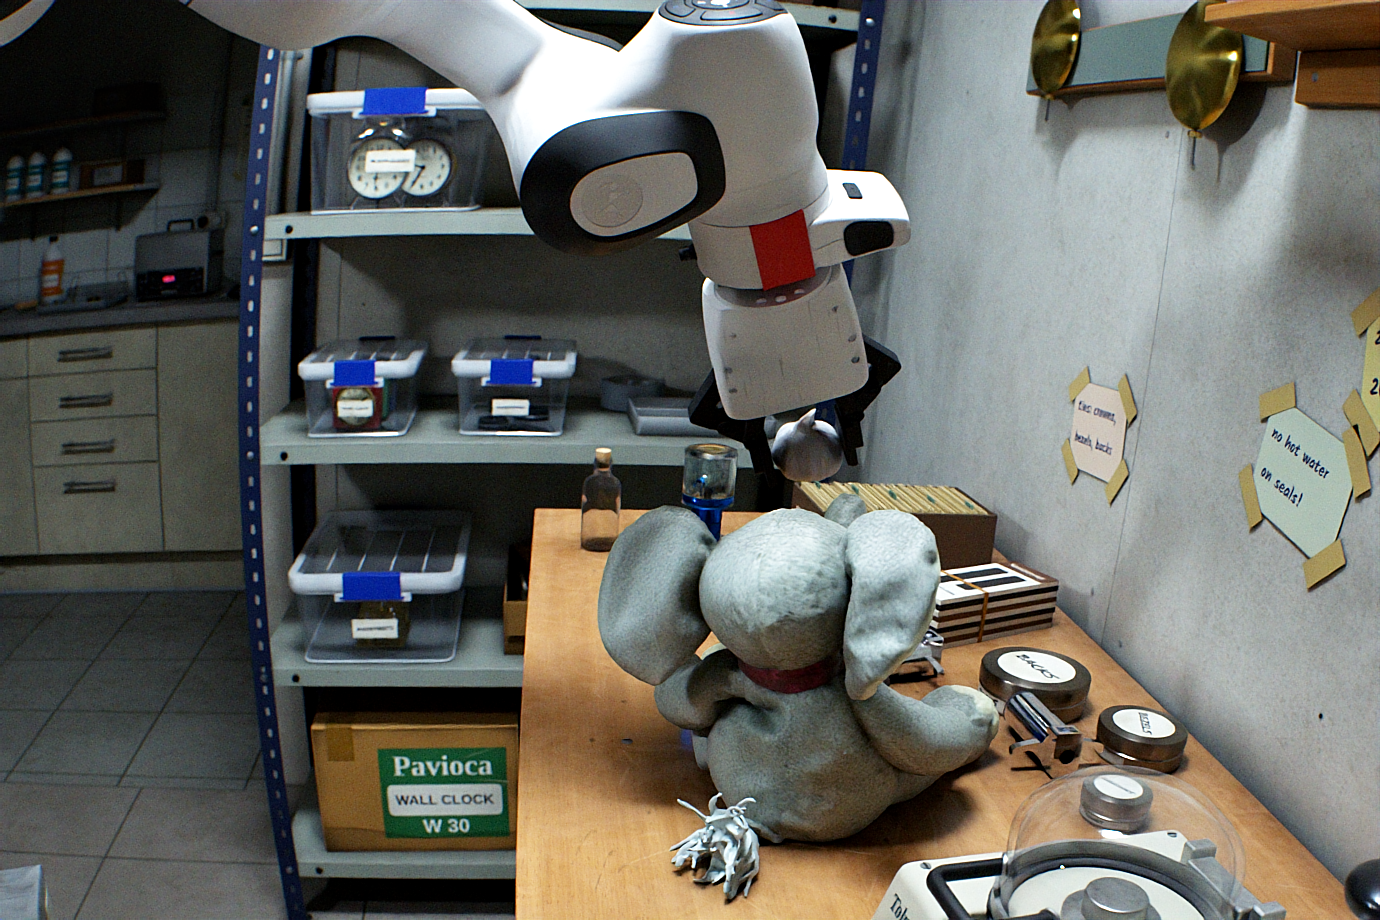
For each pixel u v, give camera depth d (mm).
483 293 1908
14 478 2806
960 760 726
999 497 1349
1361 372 717
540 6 1400
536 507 2091
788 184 628
